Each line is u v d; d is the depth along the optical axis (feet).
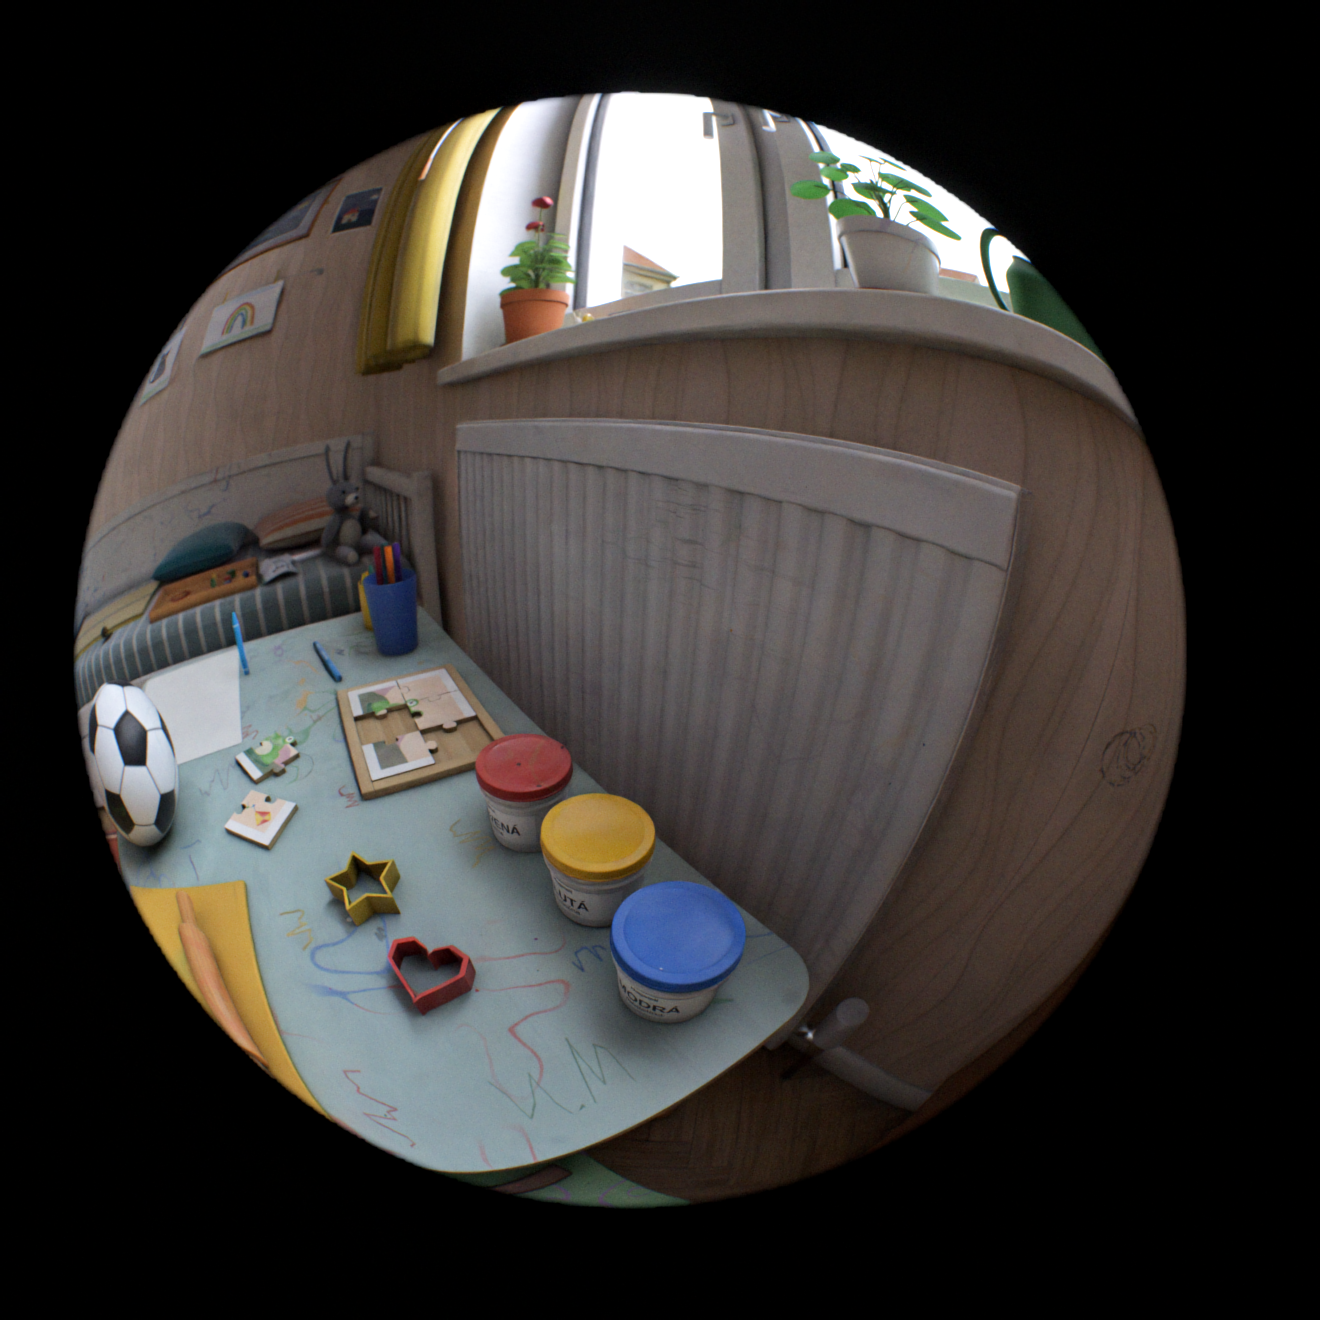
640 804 1.785
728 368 1.420
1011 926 0.966
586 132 2.098
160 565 3.205
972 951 1.083
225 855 0.946
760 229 1.662
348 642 2.188
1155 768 0.543
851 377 1.111
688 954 0.717
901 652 0.894
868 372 1.066
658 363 1.647
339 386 4.888
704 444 1.163
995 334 0.641
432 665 2.026
